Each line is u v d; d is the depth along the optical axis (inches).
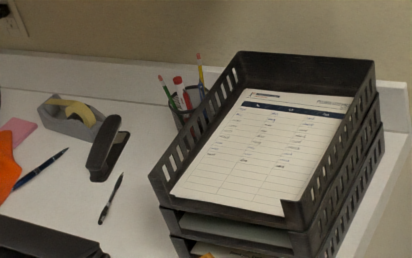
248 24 62.68
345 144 52.52
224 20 63.47
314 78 58.74
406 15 56.13
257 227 52.91
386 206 58.12
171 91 69.41
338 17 58.67
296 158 53.22
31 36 74.61
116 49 70.77
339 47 60.27
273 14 61.04
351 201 56.75
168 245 57.80
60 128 70.64
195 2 63.62
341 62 56.89
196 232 54.18
